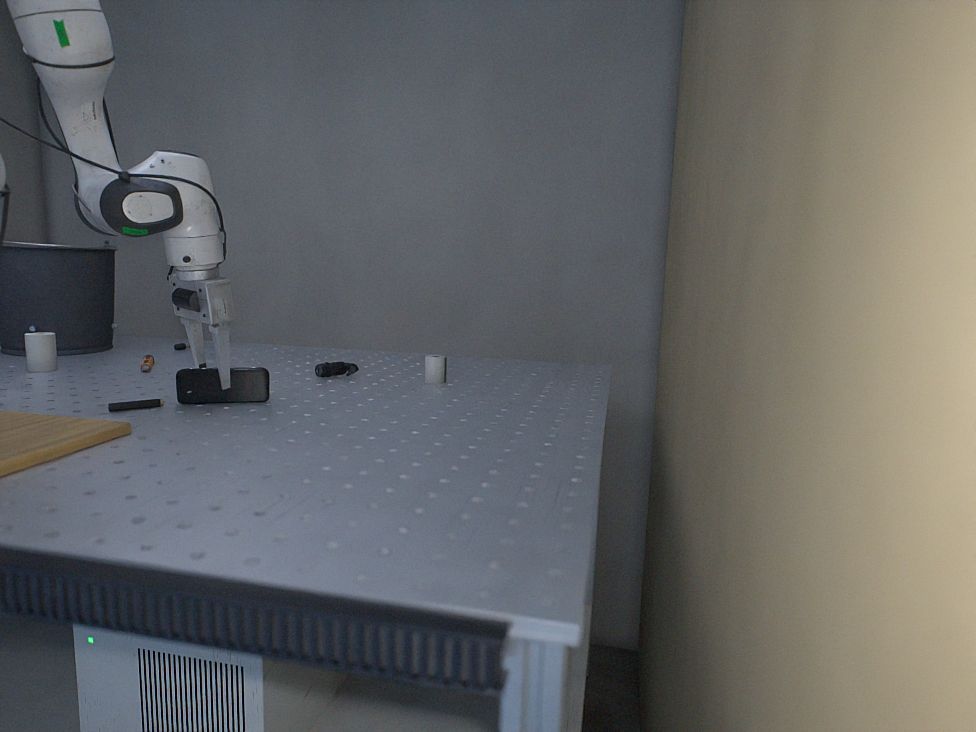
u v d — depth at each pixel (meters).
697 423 0.899
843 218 0.350
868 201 0.315
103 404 1.107
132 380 1.322
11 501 0.668
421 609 0.491
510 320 1.911
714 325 0.798
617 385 1.872
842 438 0.330
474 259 1.907
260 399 1.156
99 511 0.650
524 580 0.535
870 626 0.281
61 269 1.565
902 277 0.271
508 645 0.496
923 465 0.243
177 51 2.009
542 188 1.836
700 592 0.774
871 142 0.316
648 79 1.737
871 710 0.275
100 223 0.979
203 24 1.979
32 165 2.132
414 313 1.970
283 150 1.983
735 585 0.573
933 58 0.256
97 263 1.634
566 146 1.806
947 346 0.231
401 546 0.591
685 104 1.453
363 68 1.895
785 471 0.433
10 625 1.595
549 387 1.396
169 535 0.599
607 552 1.950
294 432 0.967
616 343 1.855
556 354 1.896
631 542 1.930
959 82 0.234
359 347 2.024
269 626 0.492
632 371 1.857
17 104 2.067
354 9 1.875
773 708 0.426
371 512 0.669
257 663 1.074
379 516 0.659
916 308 0.257
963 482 0.215
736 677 0.545
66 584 0.531
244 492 0.724
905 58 0.282
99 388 1.235
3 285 1.545
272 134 1.983
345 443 0.917
